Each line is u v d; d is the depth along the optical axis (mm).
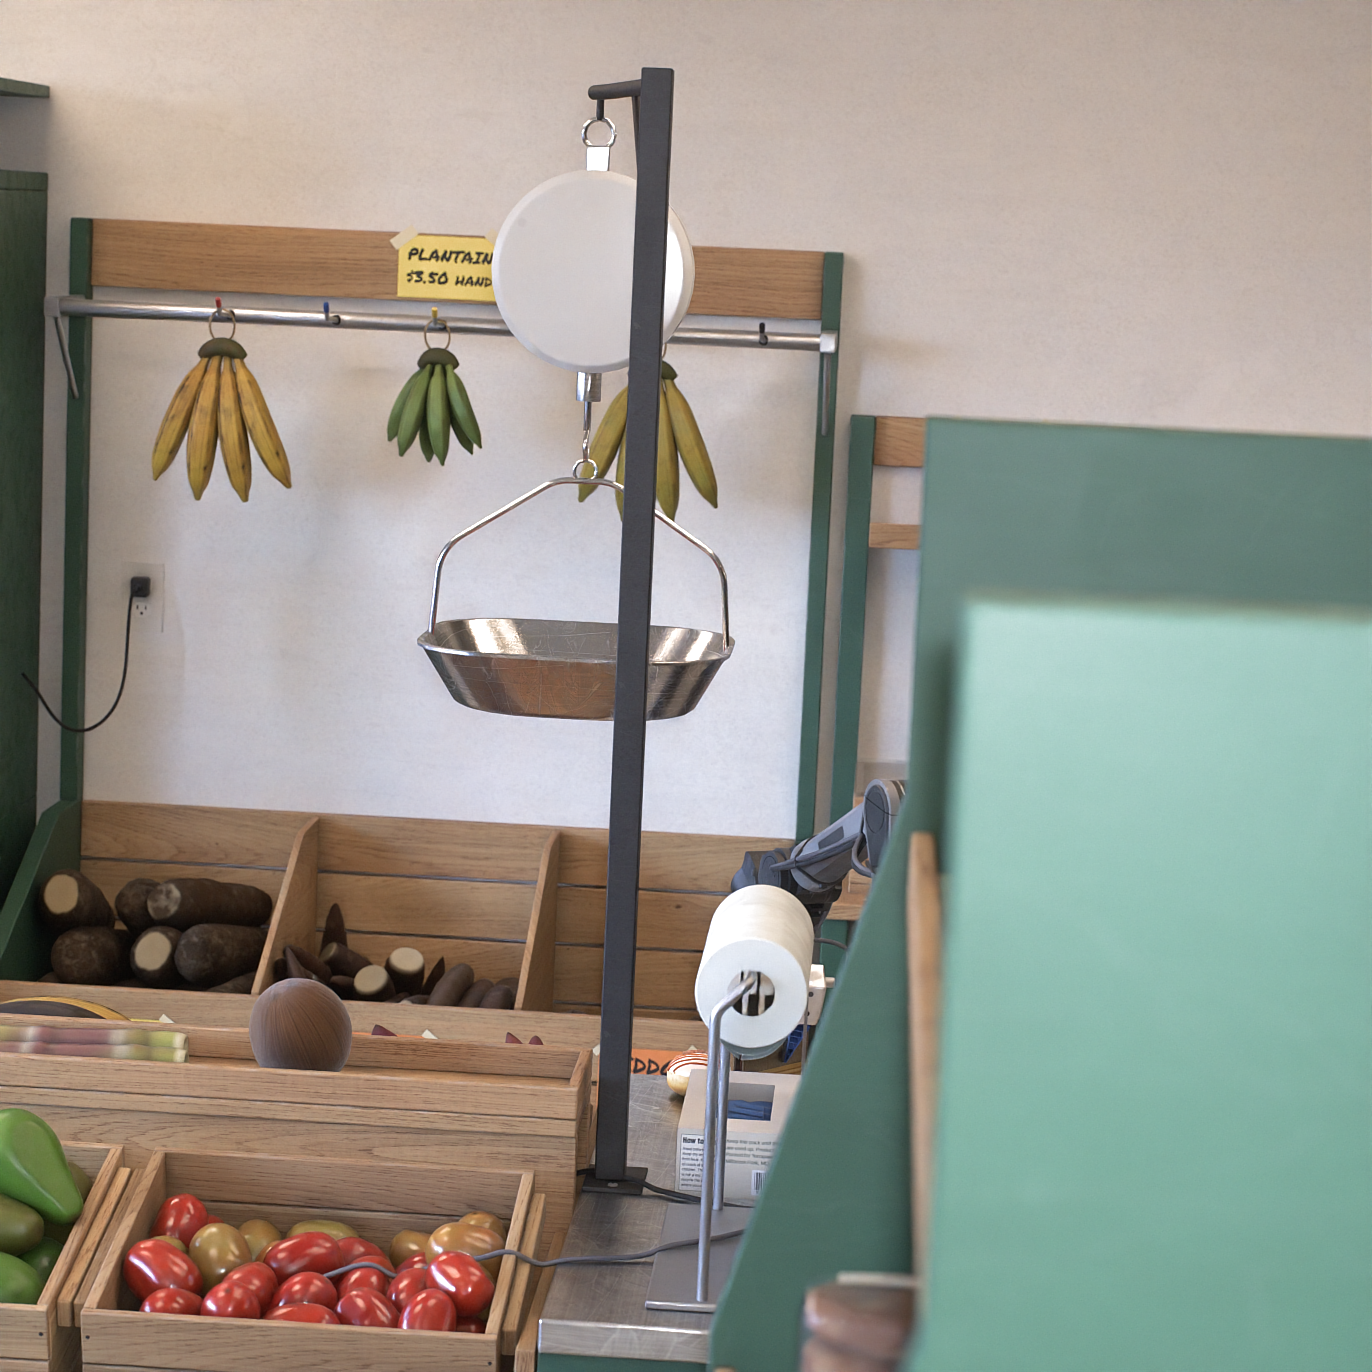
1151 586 1713
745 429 5365
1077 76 5255
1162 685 860
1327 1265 878
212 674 5476
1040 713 863
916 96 5275
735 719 5431
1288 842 863
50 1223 3096
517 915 5478
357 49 5321
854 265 5318
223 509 5437
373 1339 2906
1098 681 860
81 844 5509
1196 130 5255
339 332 5385
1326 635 855
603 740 5449
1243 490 1703
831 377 5296
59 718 5502
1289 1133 874
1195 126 5254
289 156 5351
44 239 5371
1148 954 869
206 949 5140
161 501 5441
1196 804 863
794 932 2988
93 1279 2985
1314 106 5239
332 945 5391
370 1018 4977
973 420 1709
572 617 5425
